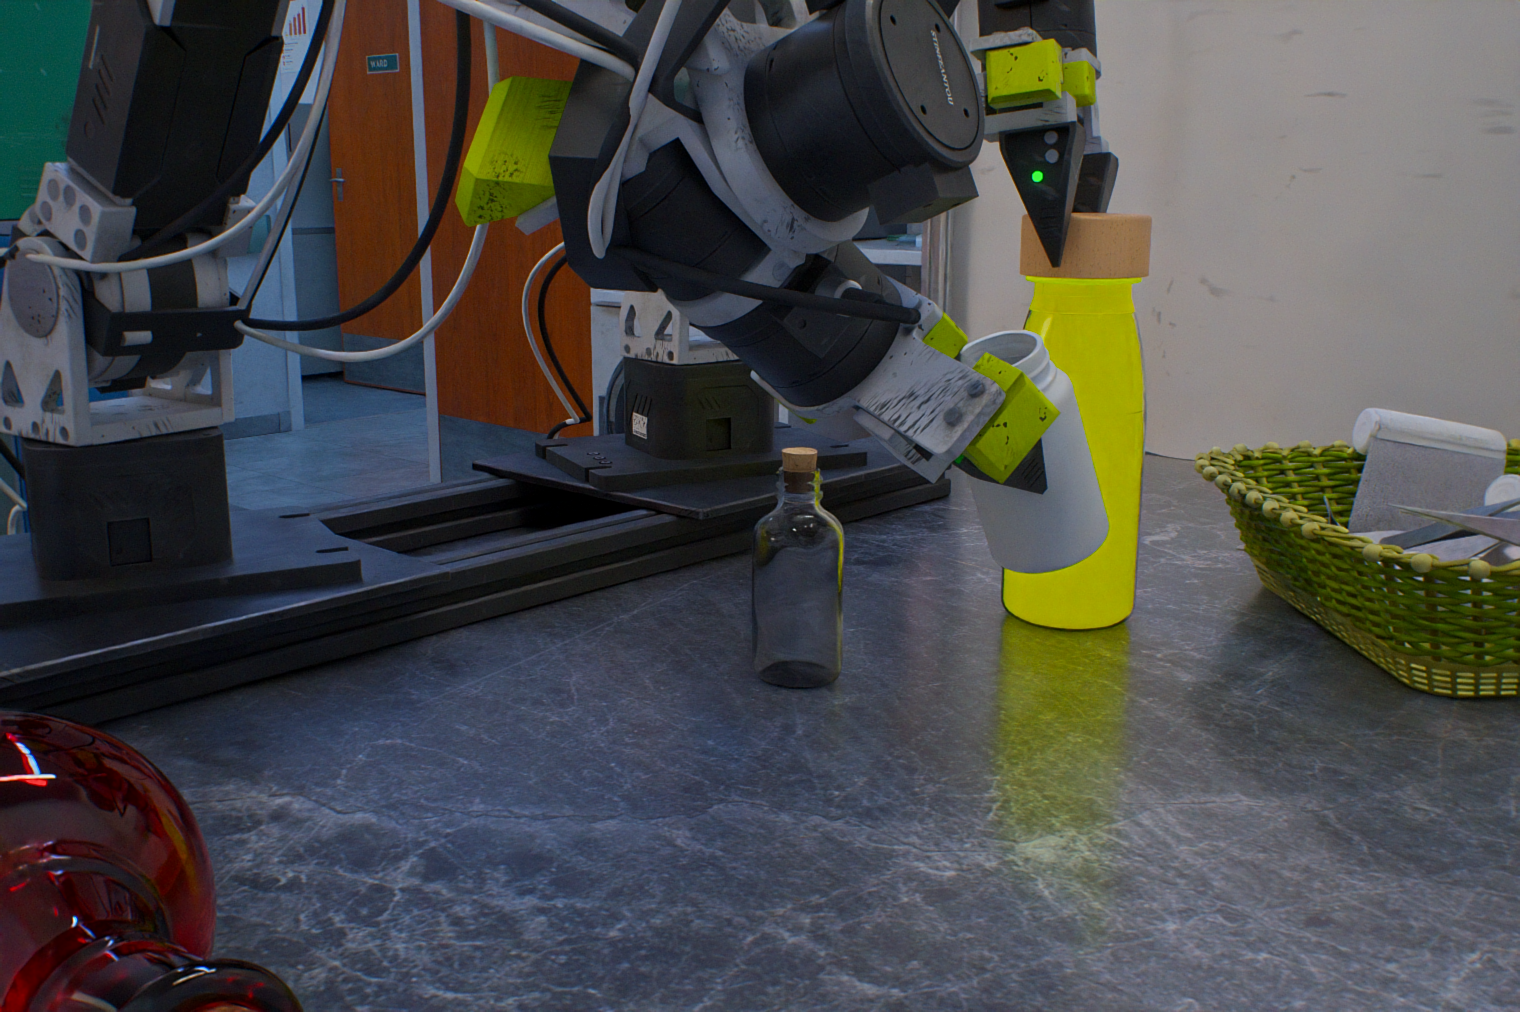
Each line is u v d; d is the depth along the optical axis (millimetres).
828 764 550
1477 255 981
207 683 618
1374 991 398
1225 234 1095
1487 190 971
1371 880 460
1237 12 1062
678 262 447
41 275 603
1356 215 1029
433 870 466
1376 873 465
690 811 509
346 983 401
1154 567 827
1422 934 428
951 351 491
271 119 5895
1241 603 758
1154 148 1130
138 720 592
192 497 645
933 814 507
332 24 557
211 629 598
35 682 565
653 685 634
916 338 482
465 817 504
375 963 411
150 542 643
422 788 528
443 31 4635
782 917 437
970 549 865
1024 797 521
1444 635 701
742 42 420
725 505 817
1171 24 1102
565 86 458
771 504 870
